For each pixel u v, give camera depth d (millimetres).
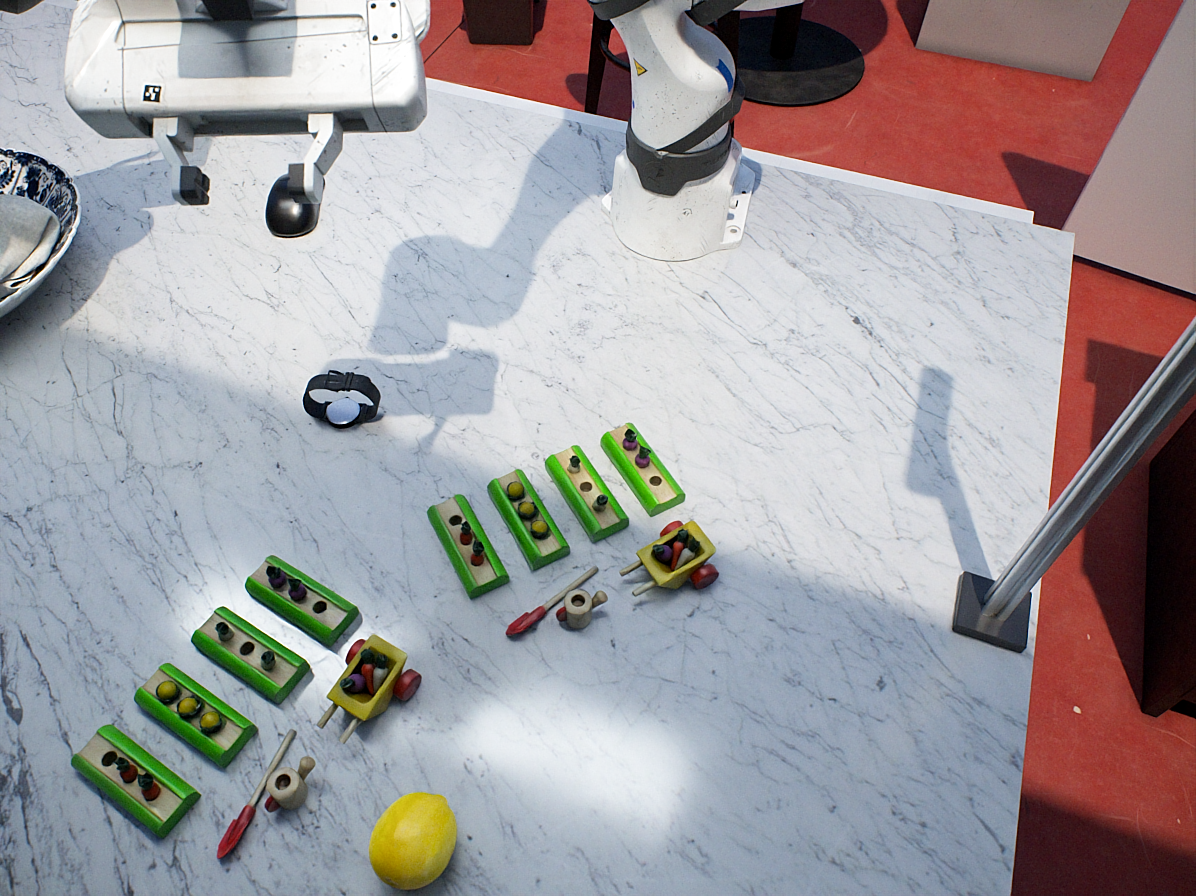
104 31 505
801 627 794
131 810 687
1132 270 2169
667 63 903
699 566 803
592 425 934
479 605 809
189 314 1037
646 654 779
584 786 712
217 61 502
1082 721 1531
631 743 732
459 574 813
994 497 876
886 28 2926
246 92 499
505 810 701
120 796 691
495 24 2817
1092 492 637
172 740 736
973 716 744
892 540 848
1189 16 1757
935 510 868
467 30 2933
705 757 725
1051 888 1374
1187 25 1769
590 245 1106
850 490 882
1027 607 791
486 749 730
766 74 2737
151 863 679
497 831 692
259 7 502
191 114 504
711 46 931
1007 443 917
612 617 801
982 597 797
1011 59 2766
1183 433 1737
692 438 923
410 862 627
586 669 771
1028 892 1370
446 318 1030
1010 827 691
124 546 848
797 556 838
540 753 728
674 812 699
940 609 804
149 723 745
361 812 701
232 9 488
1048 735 1517
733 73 950
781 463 903
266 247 1107
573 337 1011
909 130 2580
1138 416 567
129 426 937
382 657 736
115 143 1241
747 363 985
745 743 732
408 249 1103
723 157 1014
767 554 839
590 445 918
